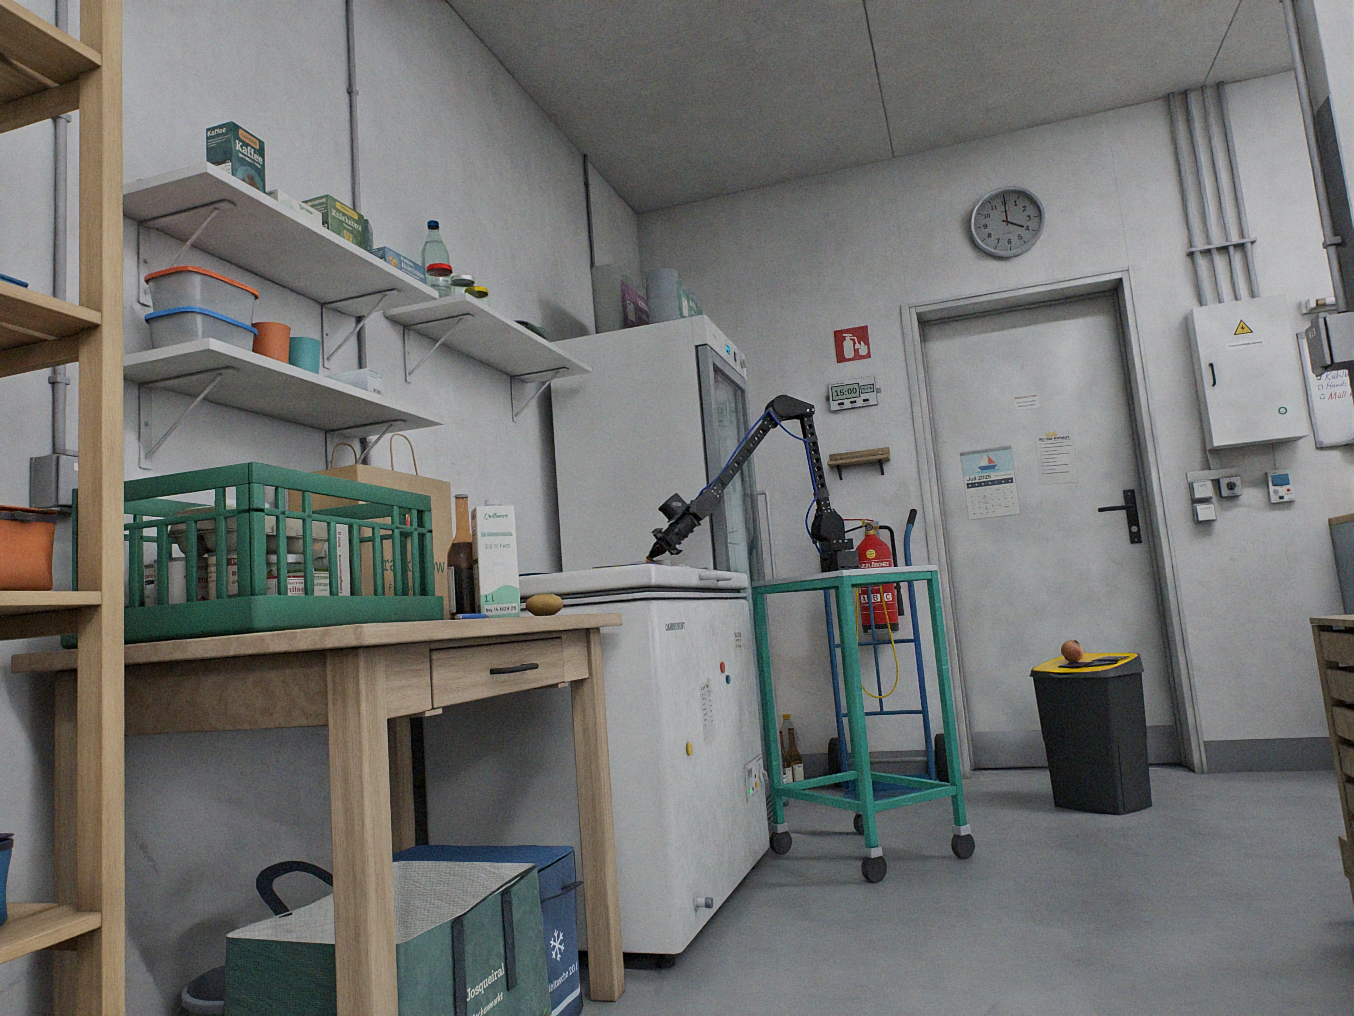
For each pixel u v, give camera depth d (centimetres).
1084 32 335.5
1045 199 396.4
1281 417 349.5
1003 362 412.4
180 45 184.4
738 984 188.4
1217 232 374.4
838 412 415.1
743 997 181.8
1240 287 369.8
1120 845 267.1
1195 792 326.1
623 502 309.7
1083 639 391.3
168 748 162.7
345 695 121.4
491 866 163.7
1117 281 388.7
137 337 166.5
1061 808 318.1
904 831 303.5
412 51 269.7
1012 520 404.7
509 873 162.3
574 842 204.3
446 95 286.2
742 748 261.2
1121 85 373.0
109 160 117.8
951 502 413.4
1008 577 403.0
